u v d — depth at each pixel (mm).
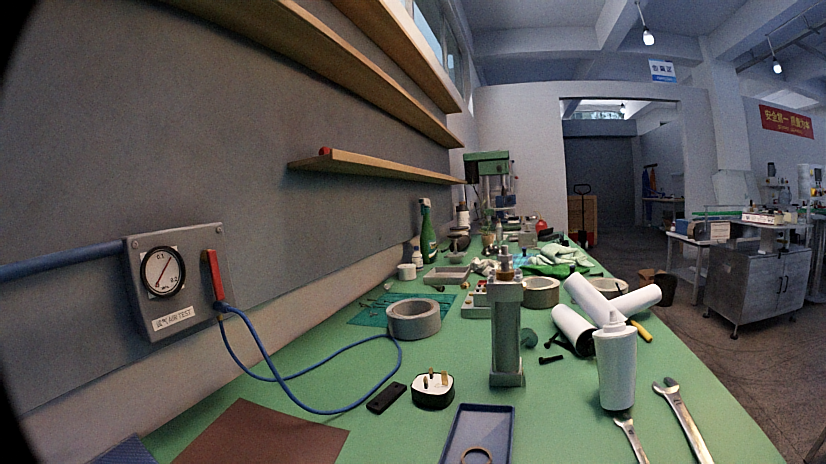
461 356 436
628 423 229
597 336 280
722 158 2888
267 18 304
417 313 593
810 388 500
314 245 556
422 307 588
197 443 169
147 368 199
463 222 1781
